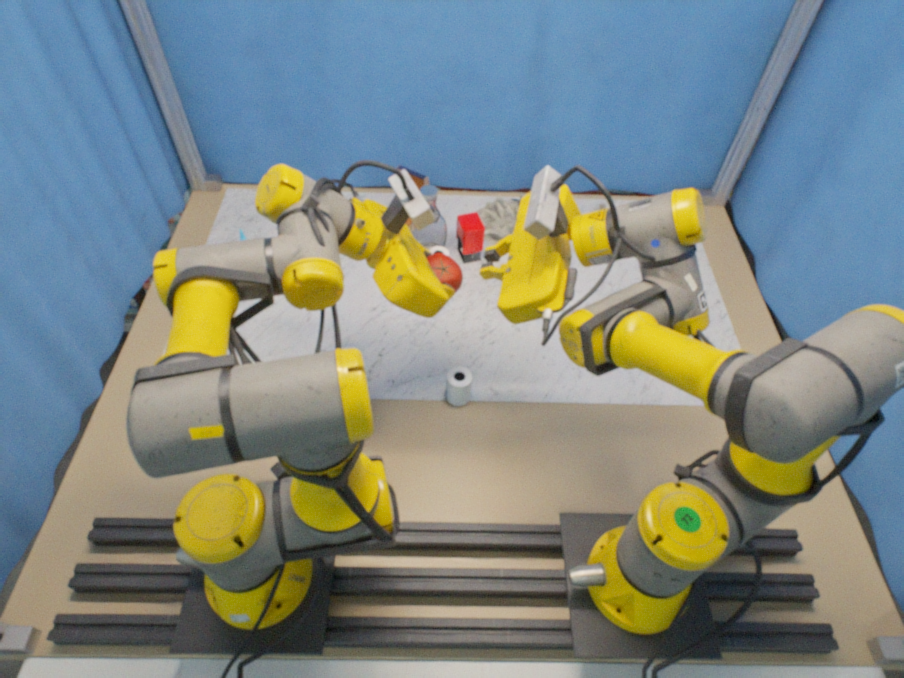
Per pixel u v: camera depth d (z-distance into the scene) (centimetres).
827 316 100.4
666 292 65.3
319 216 63.5
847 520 88.6
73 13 91.2
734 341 109.1
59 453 90.0
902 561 80.8
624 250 68.2
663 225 64.8
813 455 58.5
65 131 89.1
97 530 81.0
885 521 85.4
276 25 107.5
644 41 110.1
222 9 104.9
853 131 92.2
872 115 88.1
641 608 71.0
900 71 83.0
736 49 110.8
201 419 43.0
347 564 82.2
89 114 95.0
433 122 122.6
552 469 92.1
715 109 120.3
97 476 89.0
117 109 104.4
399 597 79.7
